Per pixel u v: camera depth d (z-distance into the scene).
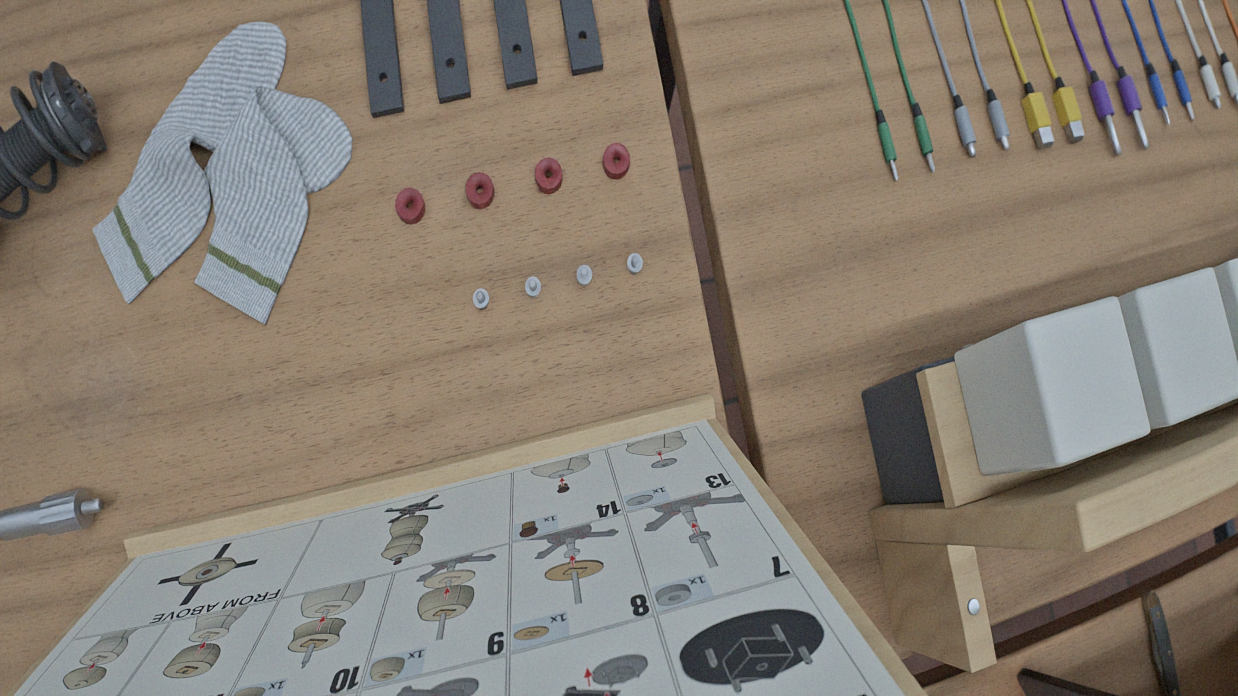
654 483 0.405
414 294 0.502
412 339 0.496
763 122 0.539
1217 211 0.546
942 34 0.563
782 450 0.492
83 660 0.331
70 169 0.510
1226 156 0.557
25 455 0.467
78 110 0.475
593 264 0.512
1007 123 0.550
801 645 0.258
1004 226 0.532
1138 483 0.274
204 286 0.491
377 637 0.316
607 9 0.553
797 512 0.484
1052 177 0.542
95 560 0.456
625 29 0.550
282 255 0.498
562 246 0.514
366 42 0.530
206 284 0.492
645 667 0.265
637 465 0.432
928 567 0.410
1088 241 0.533
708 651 0.266
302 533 0.434
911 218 0.529
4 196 0.472
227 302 0.489
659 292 0.510
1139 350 0.326
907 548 0.434
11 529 0.432
